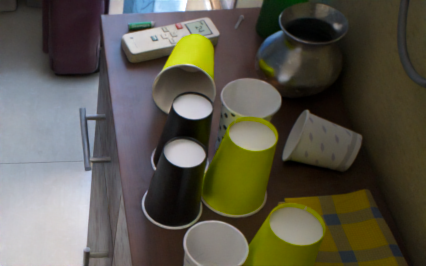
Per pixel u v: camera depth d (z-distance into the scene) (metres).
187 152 0.832
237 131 0.848
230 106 0.943
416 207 0.861
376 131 0.950
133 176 0.946
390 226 0.887
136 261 0.862
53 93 2.211
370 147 0.966
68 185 1.980
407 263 0.854
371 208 0.887
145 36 1.092
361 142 0.991
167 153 0.832
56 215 1.916
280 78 0.980
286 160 0.932
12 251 1.845
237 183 0.859
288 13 0.981
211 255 0.845
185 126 0.868
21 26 2.415
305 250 0.741
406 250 0.866
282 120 1.003
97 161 1.111
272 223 0.764
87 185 1.979
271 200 0.916
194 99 0.886
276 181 0.935
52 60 2.187
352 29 1.014
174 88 1.041
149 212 0.897
